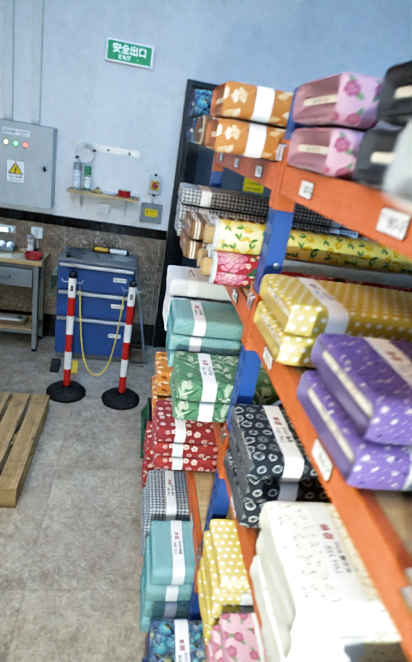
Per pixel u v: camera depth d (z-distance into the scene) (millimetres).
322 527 821
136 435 3126
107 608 1984
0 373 3552
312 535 805
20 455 2576
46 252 3942
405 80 585
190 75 3649
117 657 1810
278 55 3678
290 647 709
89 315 3815
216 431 1449
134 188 3912
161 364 2148
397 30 3722
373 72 3816
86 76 3559
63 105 3612
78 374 3734
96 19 3430
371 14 3655
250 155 1132
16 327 3868
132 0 3415
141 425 3007
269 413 1147
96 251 3970
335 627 684
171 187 3949
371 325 884
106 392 3473
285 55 3684
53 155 3616
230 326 1666
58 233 3949
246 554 1024
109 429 3137
